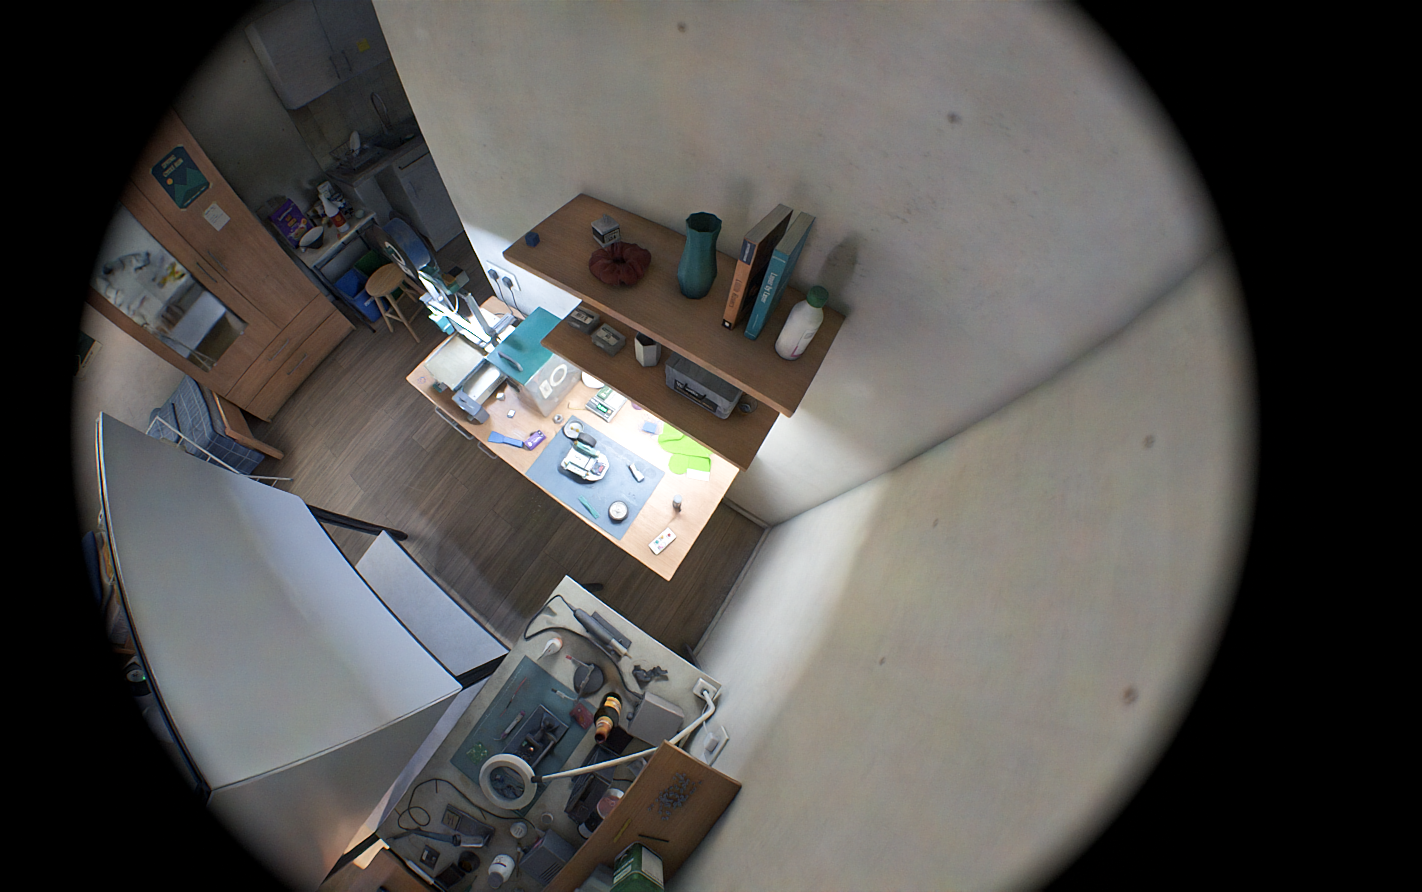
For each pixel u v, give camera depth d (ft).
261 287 5.100
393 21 1.650
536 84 1.793
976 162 1.020
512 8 1.369
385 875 1.986
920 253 1.470
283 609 1.996
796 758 1.609
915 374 2.027
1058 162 0.805
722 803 1.762
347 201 6.294
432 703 2.495
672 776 1.835
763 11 0.992
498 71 1.807
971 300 1.468
